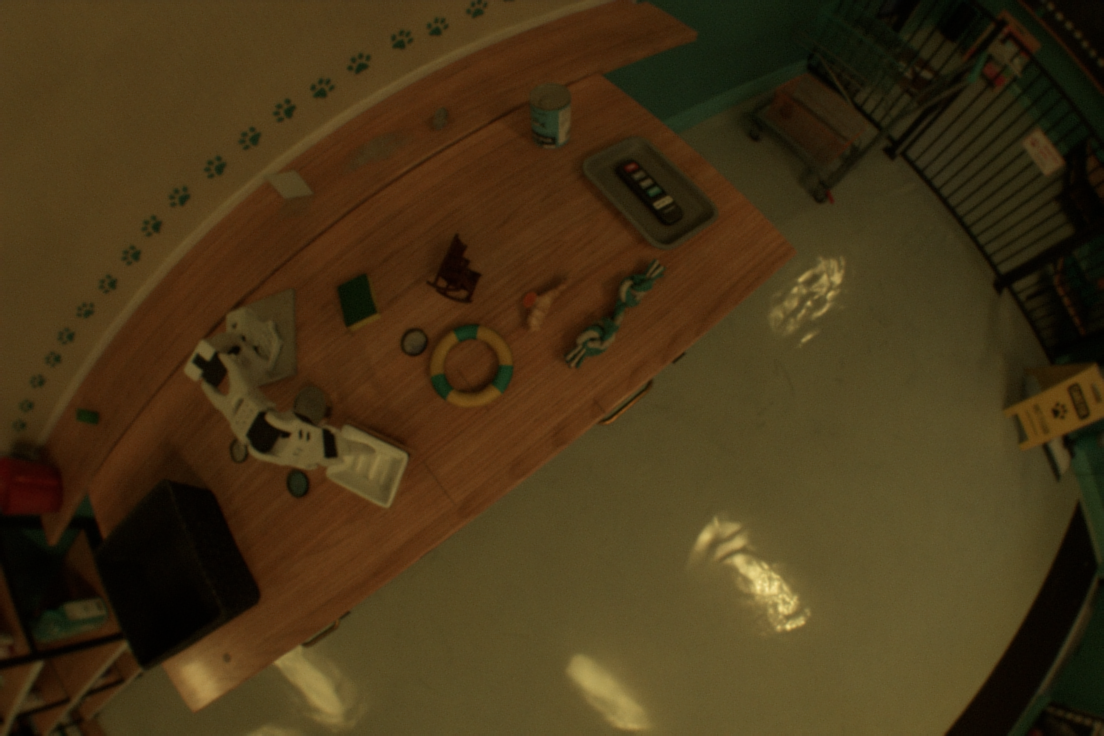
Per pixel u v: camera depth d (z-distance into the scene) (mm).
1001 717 1072
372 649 1163
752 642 1241
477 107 779
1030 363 1597
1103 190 1598
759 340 1514
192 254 669
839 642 1239
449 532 579
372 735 1062
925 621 1255
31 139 209
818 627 1256
